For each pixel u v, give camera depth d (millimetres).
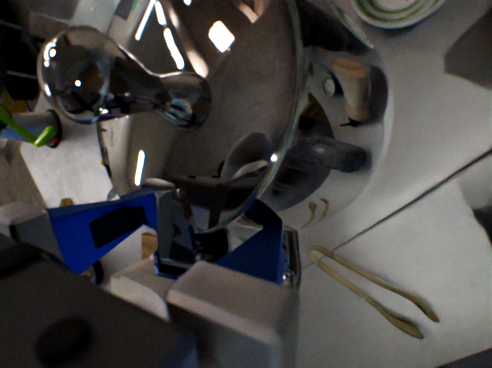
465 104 224
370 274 284
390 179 263
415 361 272
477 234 233
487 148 221
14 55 2041
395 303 276
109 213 103
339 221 293
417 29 233
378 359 292
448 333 254
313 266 315
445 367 1061
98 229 97
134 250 471
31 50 1972
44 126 661
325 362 324
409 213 258
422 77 237
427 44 231
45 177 771
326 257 306
